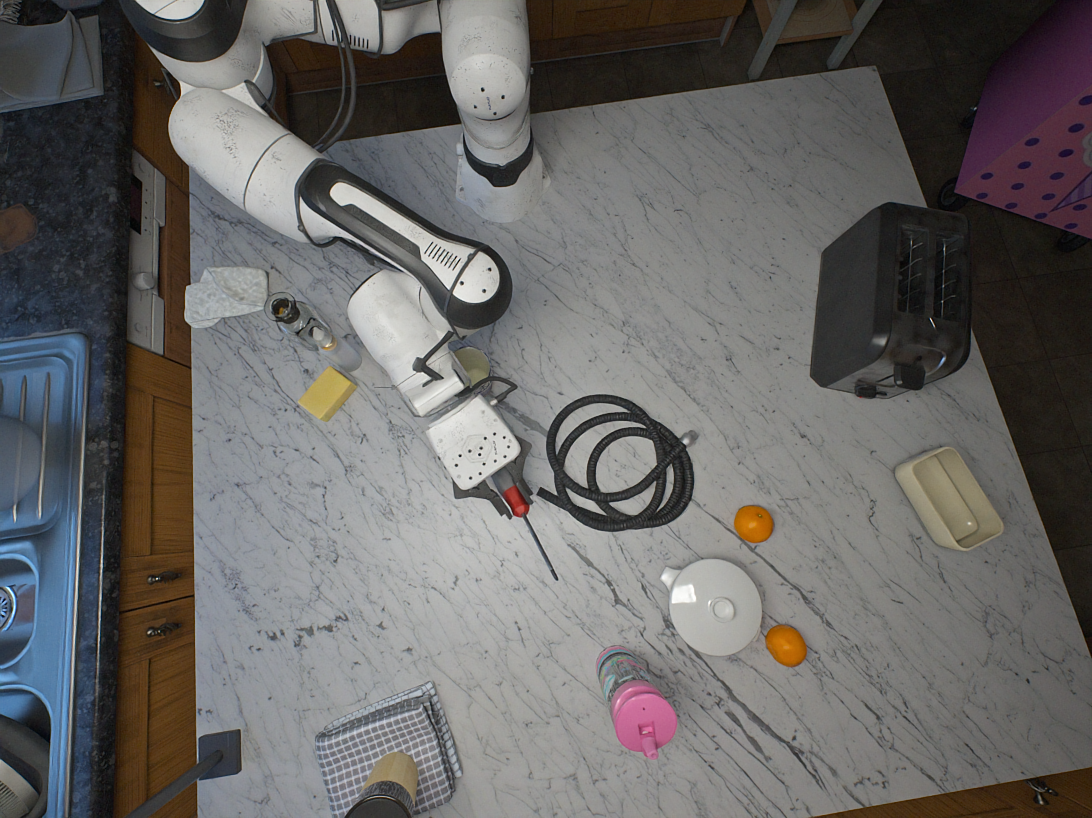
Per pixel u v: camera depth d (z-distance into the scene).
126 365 0.917
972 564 0.793
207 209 0.940
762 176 0.944
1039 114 1.471
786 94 0.981
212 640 0.780
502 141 0.746
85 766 0.722
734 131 0.965
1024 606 0.779
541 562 0.800
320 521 0.817
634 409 0.821
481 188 0.865
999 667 0.761
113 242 0.901
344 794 0.673
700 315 0.886
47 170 0.932
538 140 0.965
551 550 0.804
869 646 0.769
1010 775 0.731
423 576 0.797
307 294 0.902
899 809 0.857
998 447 0.832
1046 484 1.688
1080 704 0.750
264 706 0.760
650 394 0.857
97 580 0.776
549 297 0.896
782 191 0.936
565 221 0.928
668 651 0.771
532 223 0.927
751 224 0.923
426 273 0.533
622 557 0.800
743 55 2.066
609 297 0.895
